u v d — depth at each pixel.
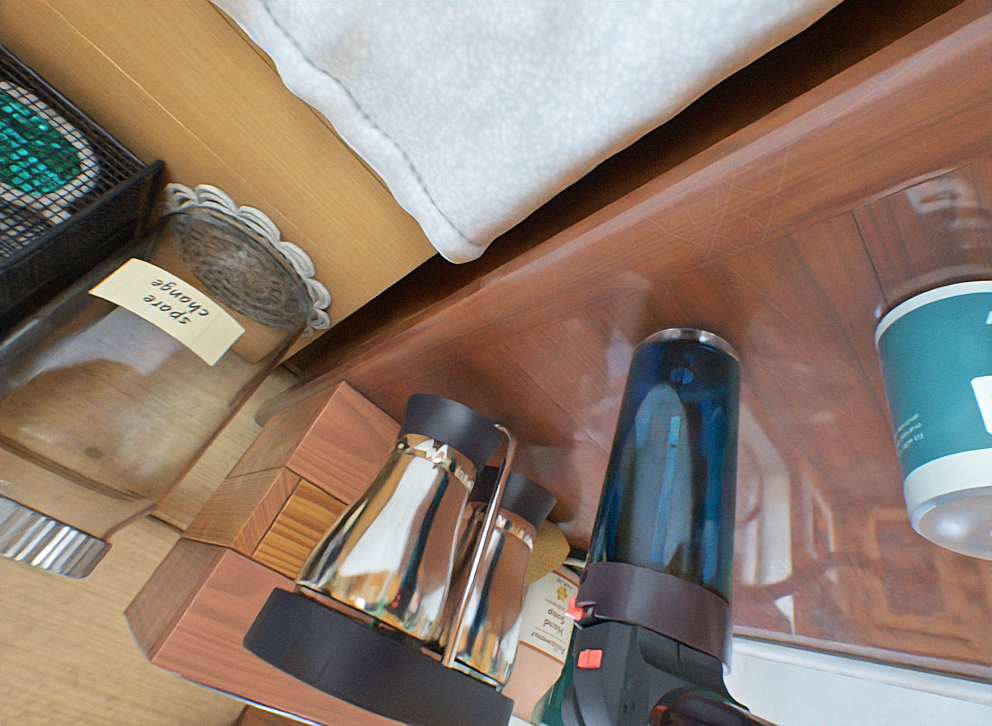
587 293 0.158
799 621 0.321
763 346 0.149
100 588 0.320
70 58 0.209
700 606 0.101
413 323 0.229
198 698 0.343
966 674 0.292
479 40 0.139
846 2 0.154
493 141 0.162
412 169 0.181
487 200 0.178
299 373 0.453
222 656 0.207
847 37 0.139
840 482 0.189
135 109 0.219
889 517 0.195
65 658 0.302
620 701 0.092
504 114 0.152
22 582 0.296
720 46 0.119
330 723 0.231
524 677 0.346
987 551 0.098
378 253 0.238
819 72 0.137
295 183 0.220
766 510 0.225
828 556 0.238
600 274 0.150
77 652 0.306
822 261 0.121
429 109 0.160
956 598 0.226
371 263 0.246
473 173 0.173
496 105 0.151
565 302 0.165
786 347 0.146
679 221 0.127
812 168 0.105
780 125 0.110
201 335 0.220
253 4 0.152
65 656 0.302
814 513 0.212
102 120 0.233
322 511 0.252
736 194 0.116
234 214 0.249
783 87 0.146
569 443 0.242
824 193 0.109
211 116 0.206
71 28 0.196
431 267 0.348
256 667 0.215
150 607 0.247
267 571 0.227
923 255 0.111
